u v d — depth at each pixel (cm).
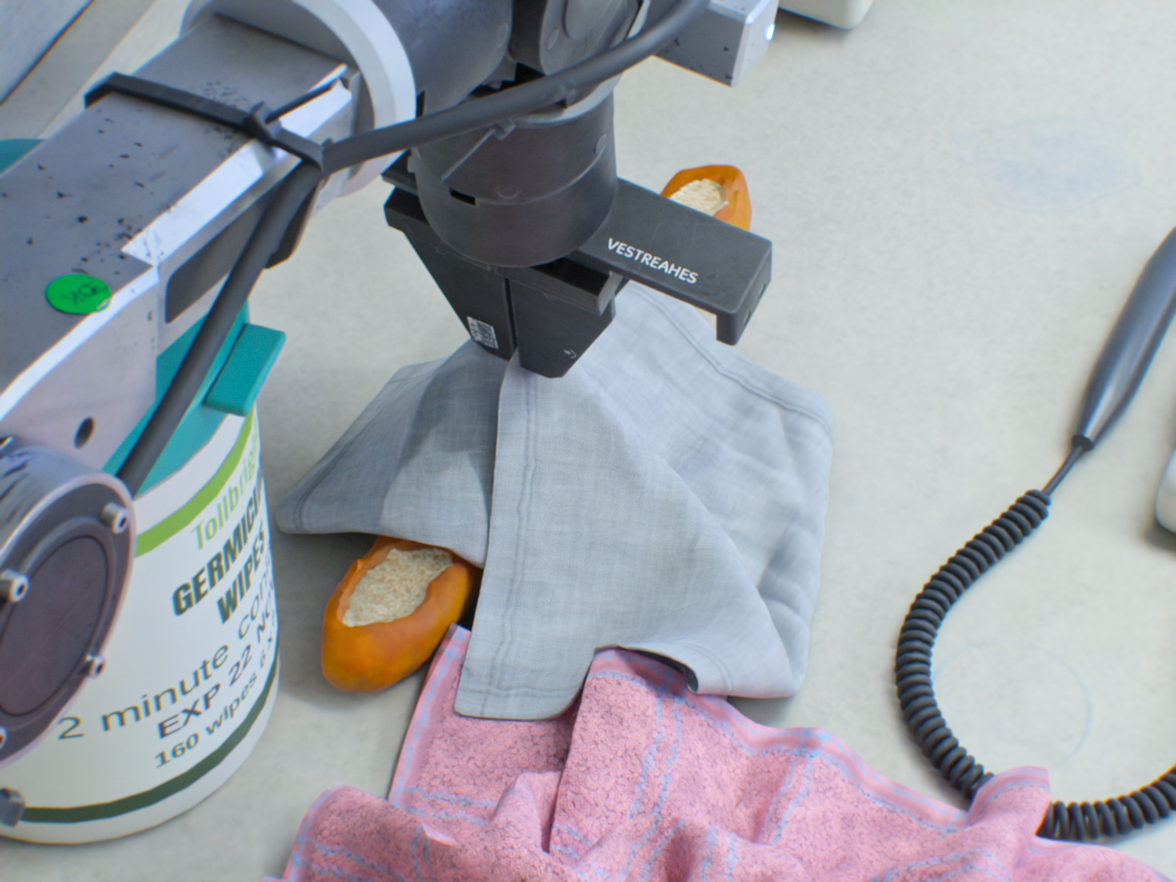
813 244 108.8
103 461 62.5
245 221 65.7
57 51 100.3
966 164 111.4
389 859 88.4
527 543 96.9
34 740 60.3
